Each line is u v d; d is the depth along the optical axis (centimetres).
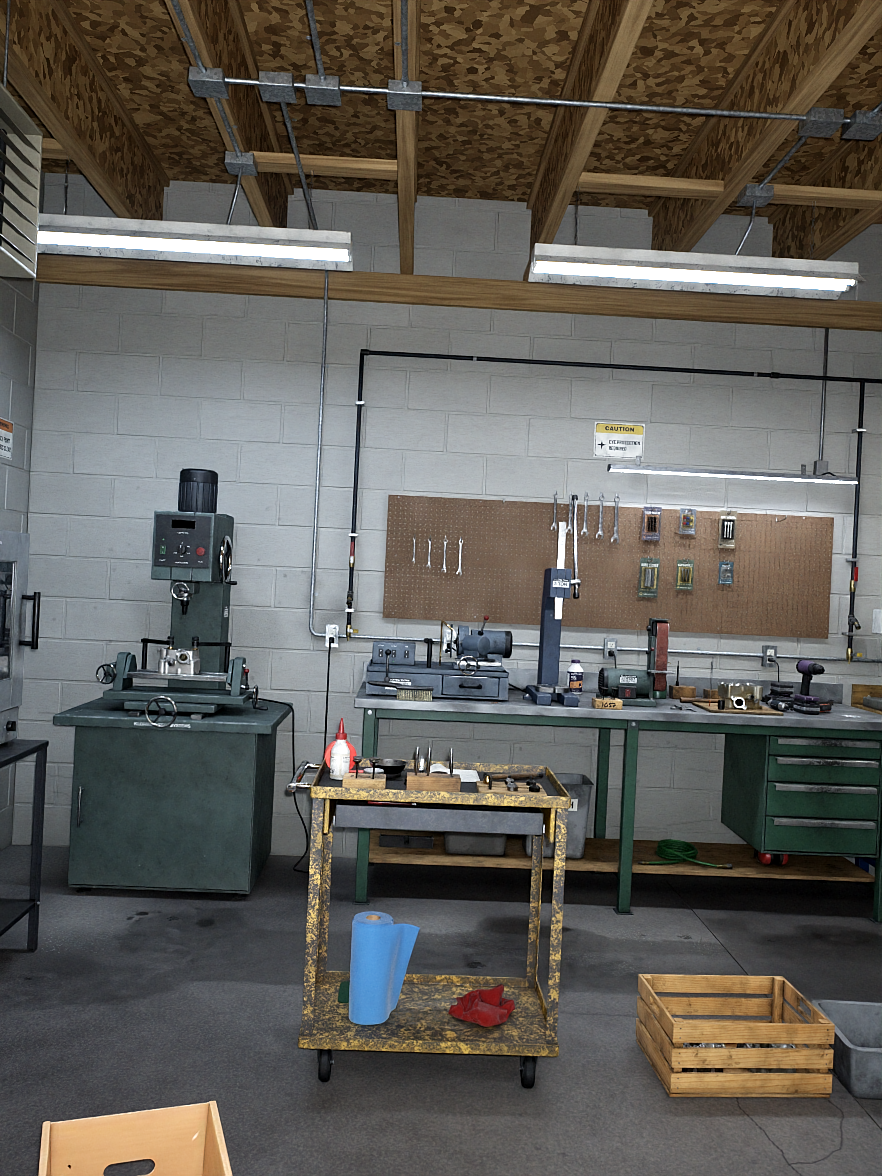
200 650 460.4
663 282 379.1
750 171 348.3
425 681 425.8
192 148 445.7
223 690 444.2
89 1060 274.2
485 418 487.8
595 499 489.7
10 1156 228.0
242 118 358.1
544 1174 231.2
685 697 473.1
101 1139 186.9
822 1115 263.8
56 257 477.1
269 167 364.9
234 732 406.4
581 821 438.1
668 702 456.7
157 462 482.6
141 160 442.6
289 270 480.8
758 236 492.4
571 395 489.2
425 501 484.4
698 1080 269.0
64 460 481.1
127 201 424.9
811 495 493.2
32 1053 276.5
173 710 415.3
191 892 422.0
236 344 483.8
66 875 436.9
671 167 441.2
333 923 392.5
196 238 354.0
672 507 491.0
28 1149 231.1
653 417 490.6
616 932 398.1
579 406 489.3
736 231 492.0
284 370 484.6
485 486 488.1
